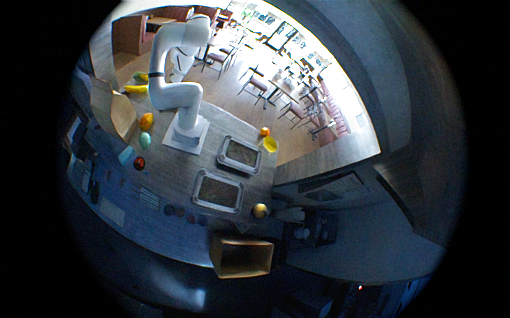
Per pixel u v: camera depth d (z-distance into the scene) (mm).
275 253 630
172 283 596
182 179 429
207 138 556
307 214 1083
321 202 959
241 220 513
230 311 699
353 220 1019
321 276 882
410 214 166
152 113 377
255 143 721
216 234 516
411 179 151
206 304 631
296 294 1251
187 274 791
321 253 1114
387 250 462
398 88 94
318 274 933
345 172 408
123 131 246
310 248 1289
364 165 336
